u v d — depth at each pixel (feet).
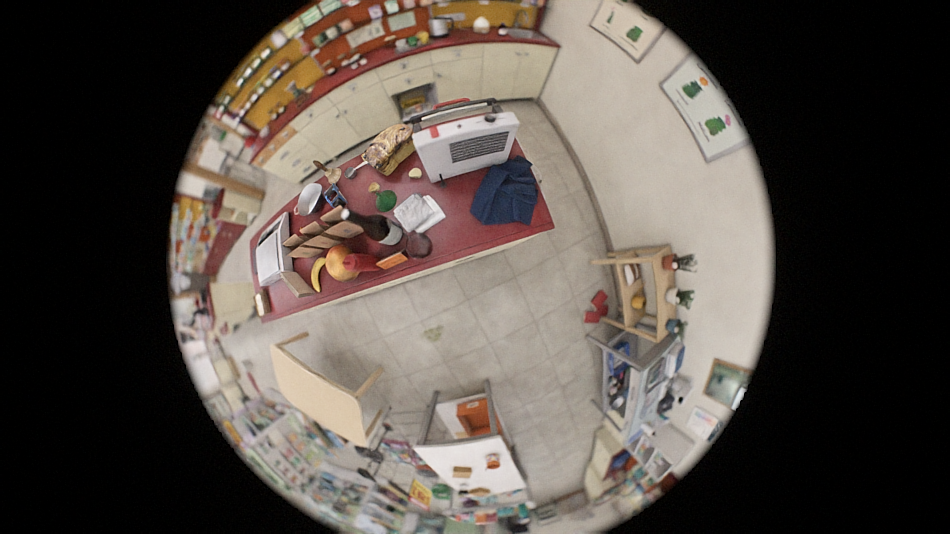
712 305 1.381
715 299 1.306
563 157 5.243
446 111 1.545
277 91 1.599
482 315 5.058
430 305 5.064
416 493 1.643
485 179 2.053
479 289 5.084
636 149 2.643
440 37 2.326
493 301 5.073
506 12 1.810
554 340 5.031
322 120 3.162
